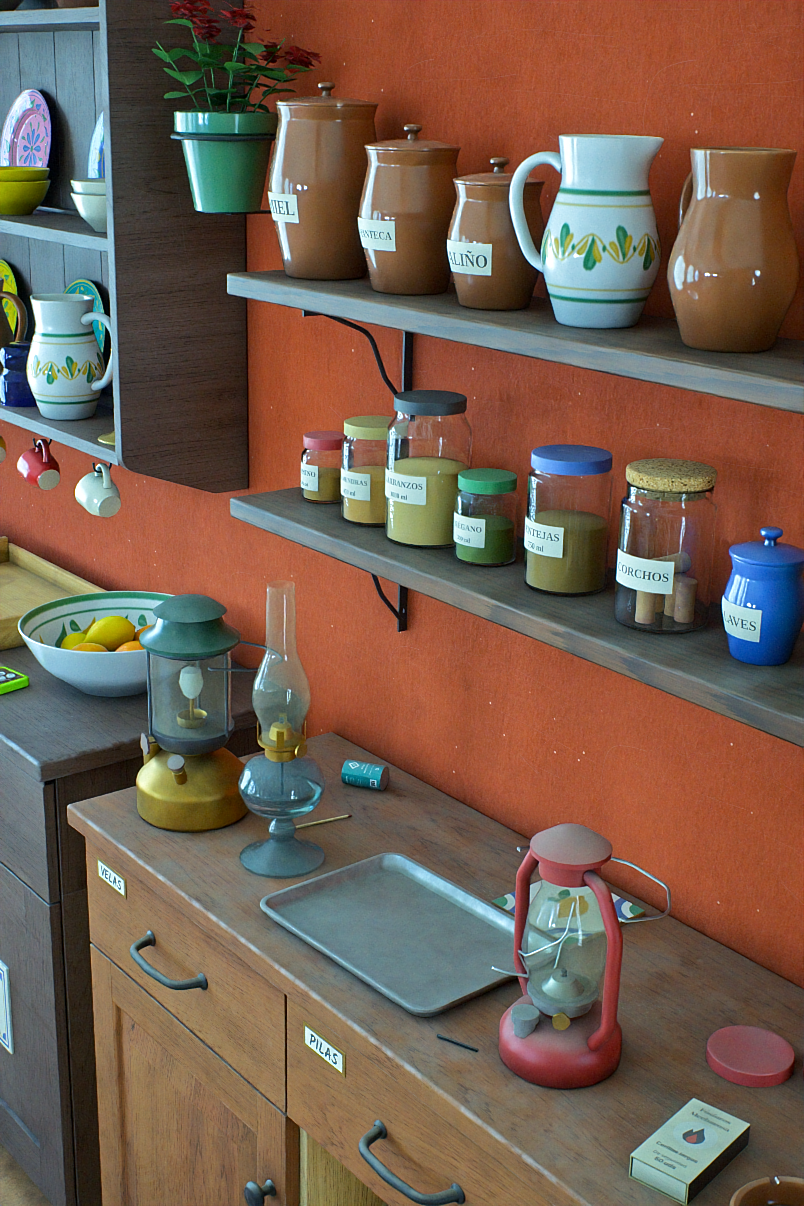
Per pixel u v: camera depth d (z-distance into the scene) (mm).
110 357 2523
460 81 1936
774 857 1755
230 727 2099
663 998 1722
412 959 1784
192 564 2674
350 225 1973
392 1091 1657
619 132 1747
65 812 2275
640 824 1916
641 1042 1642
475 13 1894
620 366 1532
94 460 2893
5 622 2623
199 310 2349
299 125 1941
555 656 1985
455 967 1769
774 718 1457
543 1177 1445
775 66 1570
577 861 1510
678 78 1668
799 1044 1644
